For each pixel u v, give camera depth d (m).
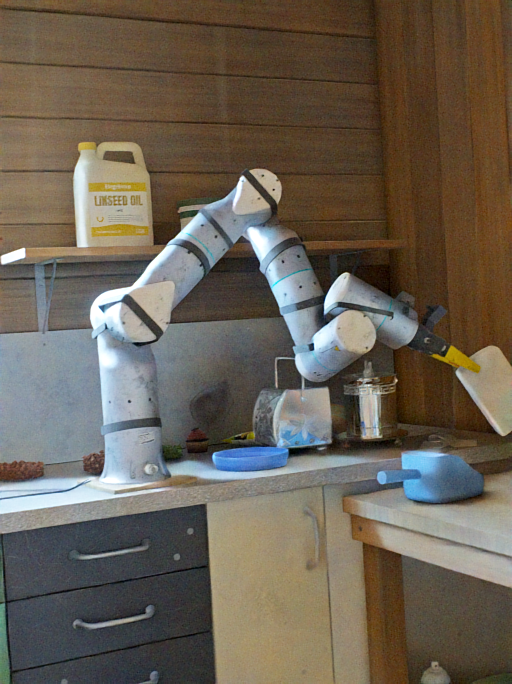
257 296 2.956
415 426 3.050
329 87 3.069
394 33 3.057
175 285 2.195
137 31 2.791
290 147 3.007
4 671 2.040
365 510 2.263
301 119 3.025
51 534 2.085
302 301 2.282
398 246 2.890
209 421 2.881
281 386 2.636
